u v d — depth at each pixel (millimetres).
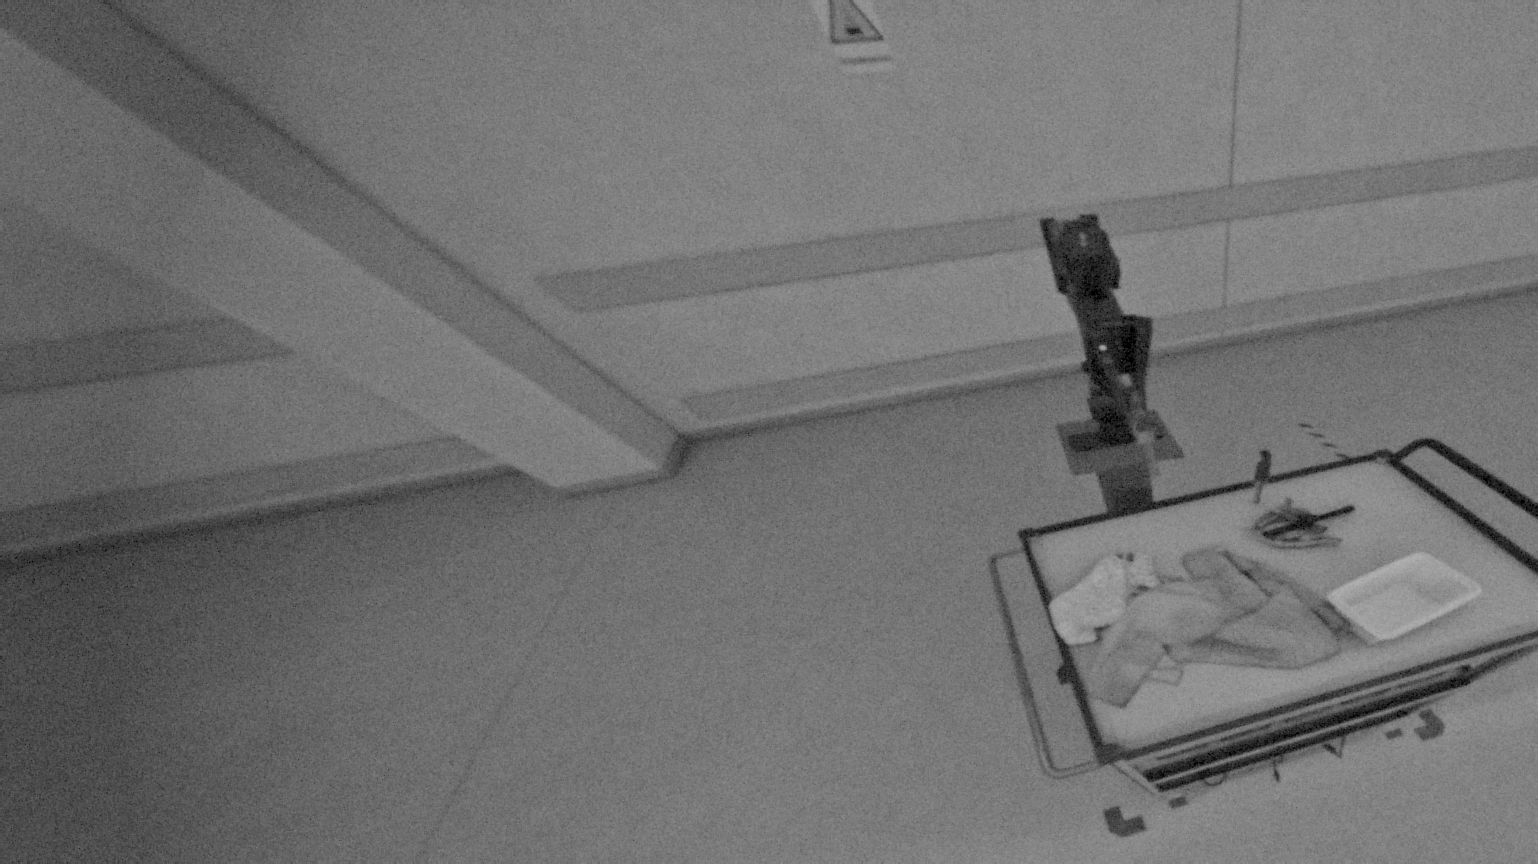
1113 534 868
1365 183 2613
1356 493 905
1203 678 663
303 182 1561
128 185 1354
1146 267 2687
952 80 1872
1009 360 2918
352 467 2426
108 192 1354
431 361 1875
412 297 1725
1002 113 1991
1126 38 1905
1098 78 1981
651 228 1993
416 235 1829
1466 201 2878
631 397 2523
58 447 2063
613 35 1575
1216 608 704
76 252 1647
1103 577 755
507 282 2012
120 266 1698
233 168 1412
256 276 1564
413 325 1771
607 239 1985
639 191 1893
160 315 1822
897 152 2003
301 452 2325
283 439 2260
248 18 1384
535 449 2262
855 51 1742
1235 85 2122
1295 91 2199
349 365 1818
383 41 1472
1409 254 3076
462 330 1843
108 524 2358
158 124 1304
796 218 2094
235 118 1466
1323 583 764
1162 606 706
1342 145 2439
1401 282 3220
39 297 1707
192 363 1946
